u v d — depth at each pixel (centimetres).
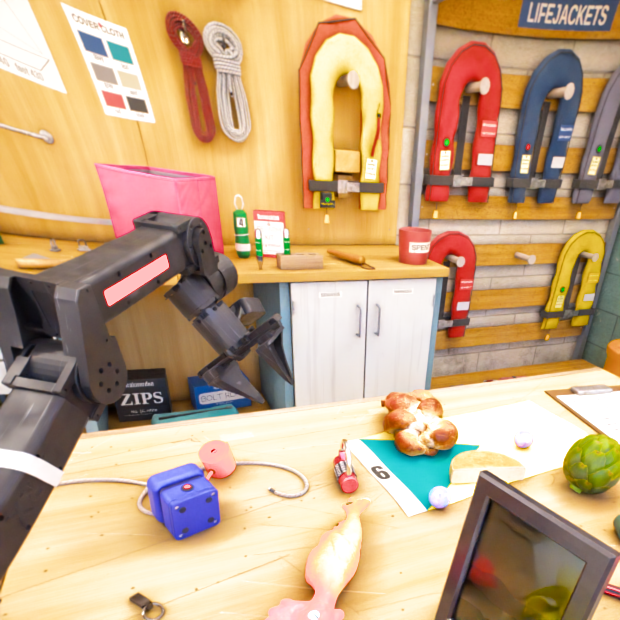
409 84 234.3
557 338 345.6
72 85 193.9
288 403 225.9
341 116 226.9
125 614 62.3
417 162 246.5
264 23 204.8
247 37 204.3
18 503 48.3
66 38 190.3
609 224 315.3
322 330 213.6
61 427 51.5
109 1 190.5
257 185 226.3
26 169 198.4
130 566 69.0
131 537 73.8
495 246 288.2
